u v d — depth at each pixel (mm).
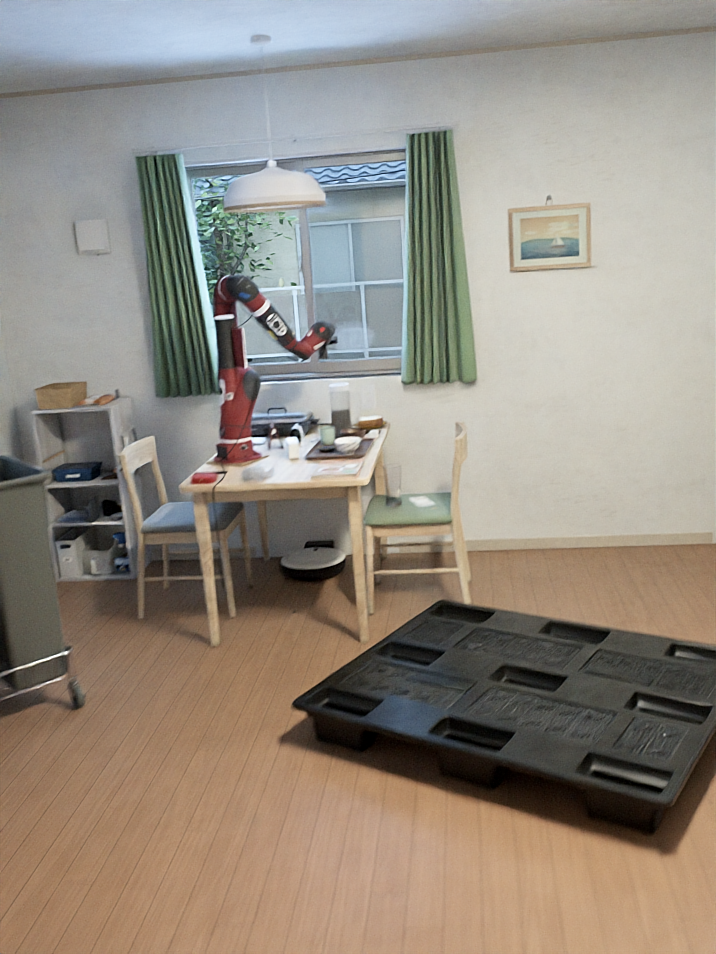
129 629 4146
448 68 4333
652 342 4532
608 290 4495
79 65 4064
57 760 3079
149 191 4517
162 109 4514
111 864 2523
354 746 2993
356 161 4526
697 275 4435
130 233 4676
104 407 4595
